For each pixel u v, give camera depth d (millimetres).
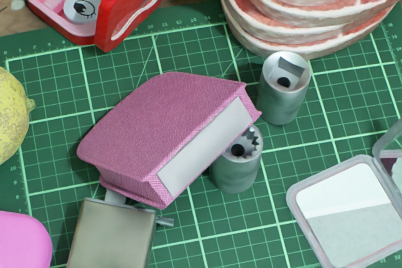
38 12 587
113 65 583
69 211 551
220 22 596
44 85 576
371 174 563
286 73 550
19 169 558
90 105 573
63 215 550
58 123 569
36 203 552
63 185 556
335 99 582
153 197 491
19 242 516
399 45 597
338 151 571
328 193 557
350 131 575
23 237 517
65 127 568
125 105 553
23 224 519
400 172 550
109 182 536
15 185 555
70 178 558
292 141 571
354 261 545
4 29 592
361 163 566
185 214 554
